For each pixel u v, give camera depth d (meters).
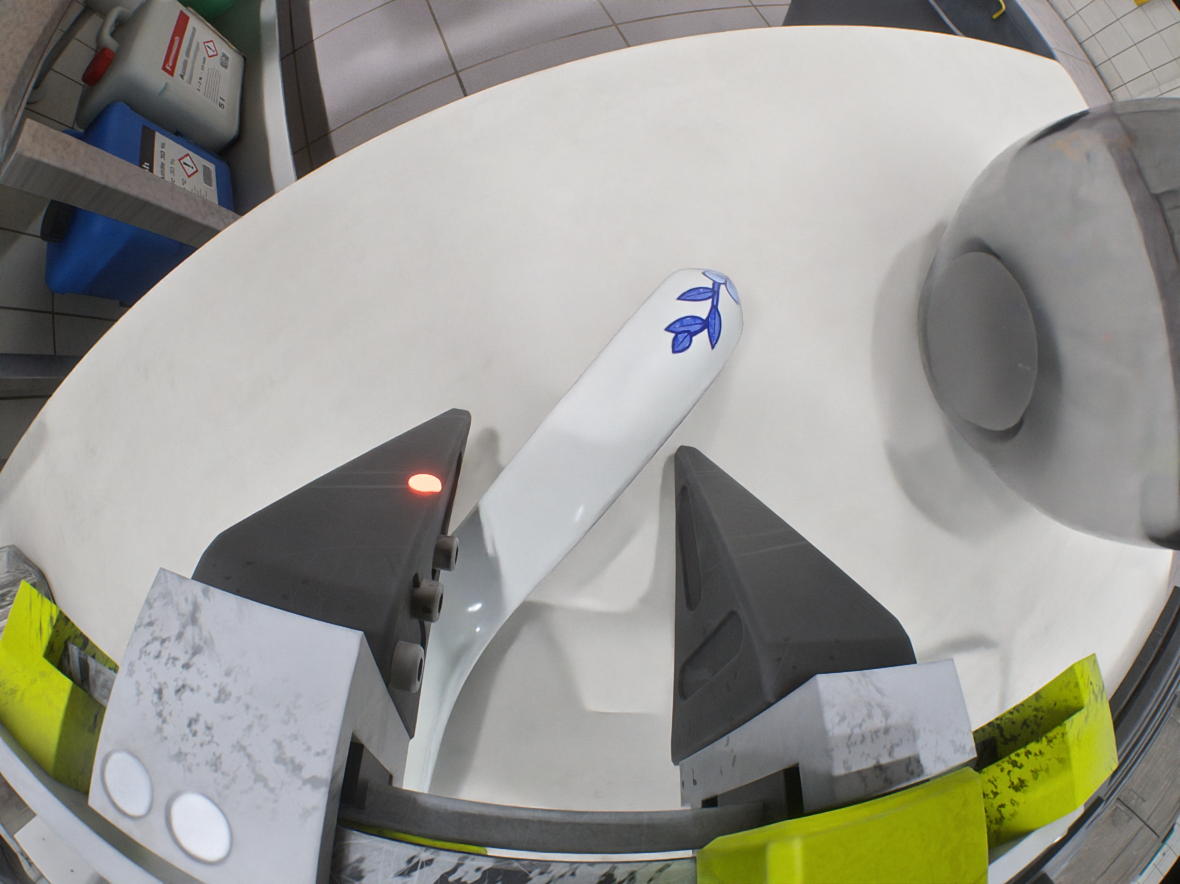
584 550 0.127
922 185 0.117
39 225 0.311
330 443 0.126
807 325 0.122
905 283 0.120
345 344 0.124
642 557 0.127
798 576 0.068
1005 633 0.127
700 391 0.090
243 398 0.126
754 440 0.124
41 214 0.311
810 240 0.120
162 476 0.129
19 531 0.135
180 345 0.125
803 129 0.118
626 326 0.090
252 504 0.128
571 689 0.130
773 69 0.116
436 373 0.125
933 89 0.114
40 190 0.126
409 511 0.065
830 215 0.119
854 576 0.126
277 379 0.125
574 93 0.119
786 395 0.123
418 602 0.062
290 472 0.127
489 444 0.125
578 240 0.122
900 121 0.116
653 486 0.125
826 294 0.121
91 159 0.157
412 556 0.058
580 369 0.124
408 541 0.060
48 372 0.304
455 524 0.127
